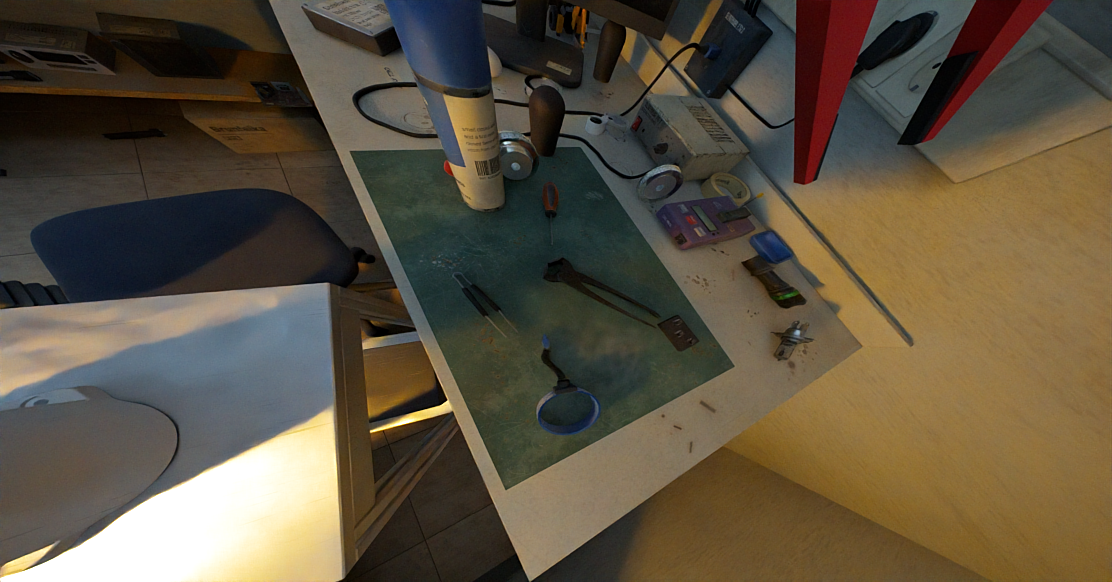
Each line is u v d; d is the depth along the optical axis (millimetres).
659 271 321
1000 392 305
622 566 614
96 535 171
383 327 871
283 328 241
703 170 384
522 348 237
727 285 350
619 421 238
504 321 242
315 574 192
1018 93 207
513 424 212
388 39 320
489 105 167
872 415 441
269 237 491
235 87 800
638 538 674
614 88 457
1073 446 277
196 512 187
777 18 321
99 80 697
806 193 378
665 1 326
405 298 227
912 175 287
